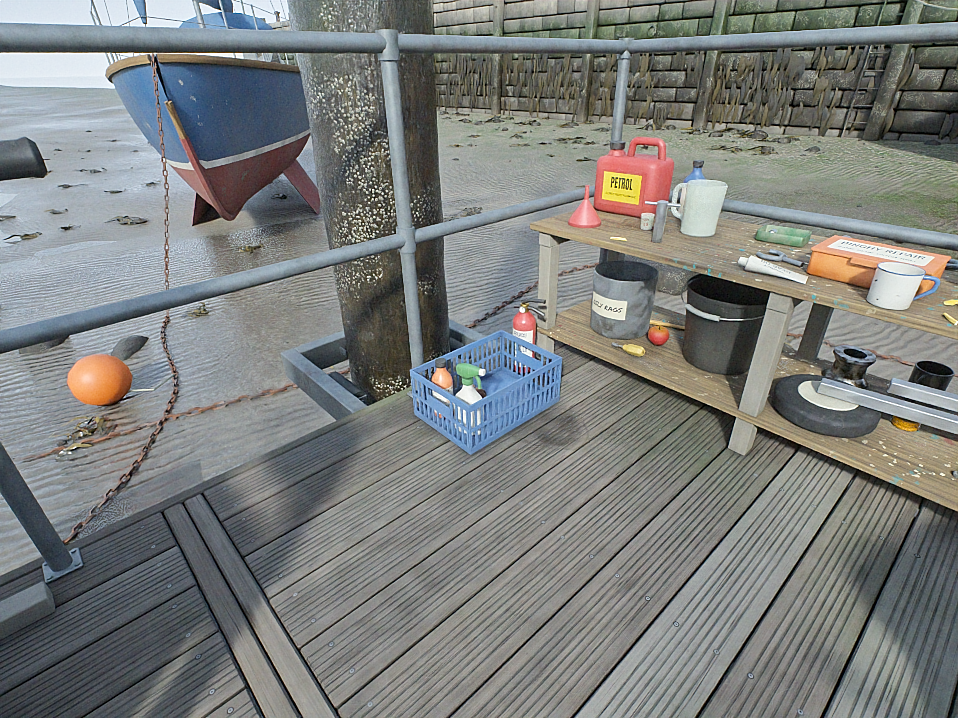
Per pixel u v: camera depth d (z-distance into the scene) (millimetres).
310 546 1219
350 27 1386
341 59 1427
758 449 1496
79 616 1071
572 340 1814
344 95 1471
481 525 1266
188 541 1238
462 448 1518
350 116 1495
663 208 1479
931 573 1126
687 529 1244
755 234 1586
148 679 957
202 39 993
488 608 1072
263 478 1426
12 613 1030
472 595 1106
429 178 1679
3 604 1048
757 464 1440
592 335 1845
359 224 1654
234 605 1088
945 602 1066
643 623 1037
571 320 1956
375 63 1434
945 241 1384
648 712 894
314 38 1128
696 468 1432
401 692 931
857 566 1145
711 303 1493
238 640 1020
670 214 1815
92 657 996
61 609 1086
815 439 1316
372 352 1893
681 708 899
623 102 1932
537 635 1019
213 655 995
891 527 1239
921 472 1205
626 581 1122
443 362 1558
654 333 1732
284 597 1102
